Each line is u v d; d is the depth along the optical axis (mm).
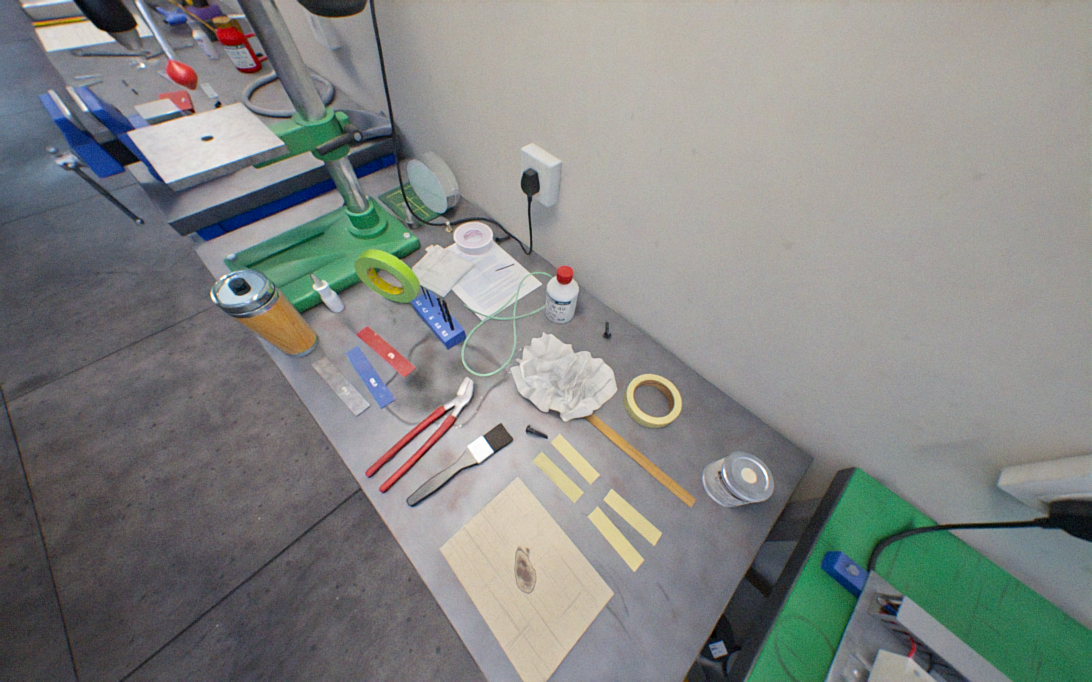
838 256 428
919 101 318
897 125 335
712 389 685
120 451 1372
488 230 865
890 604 437
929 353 423
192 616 1121
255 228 882
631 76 477
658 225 584
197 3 1235
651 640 484
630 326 759
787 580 497
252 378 1542
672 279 632
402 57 832
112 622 1112
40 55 2949
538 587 501
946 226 351
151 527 1243
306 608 1133
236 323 1688
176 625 1109
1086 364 344
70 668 1060
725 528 558
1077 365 348
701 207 513
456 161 930
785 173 416
